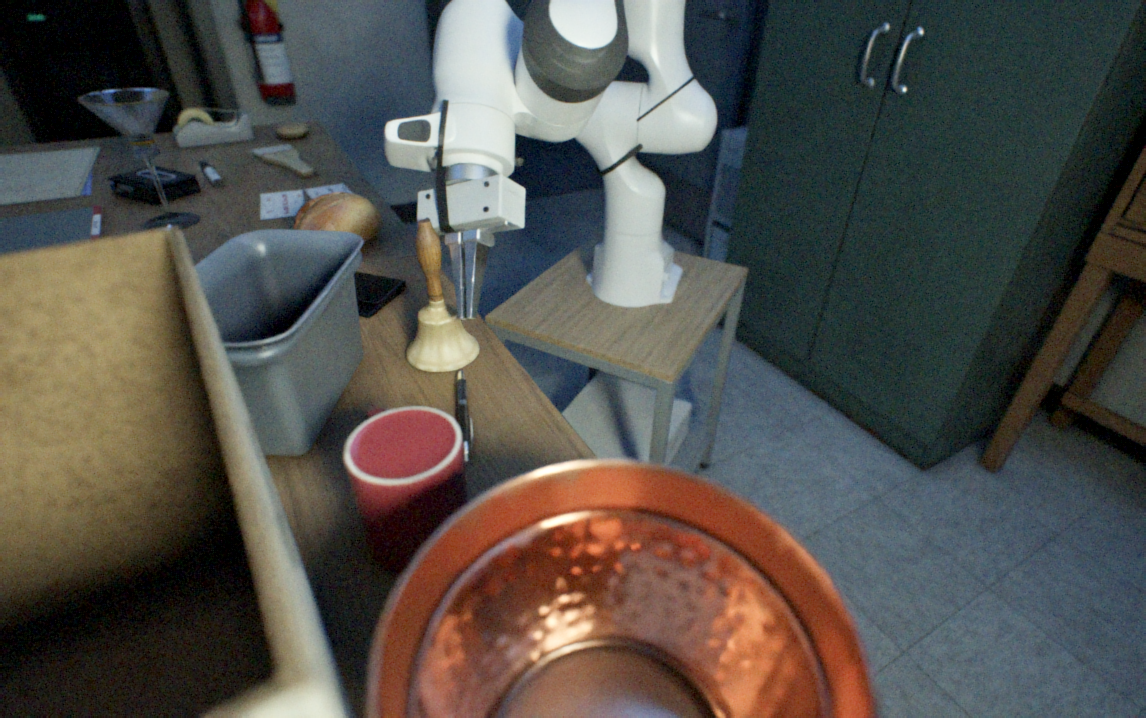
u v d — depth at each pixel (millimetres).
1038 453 1743
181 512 414
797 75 1654
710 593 351
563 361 2042
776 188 1825
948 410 1532
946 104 1338
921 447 1648
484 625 335
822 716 269
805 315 1858
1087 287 1357
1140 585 1381
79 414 349
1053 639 1262
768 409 1867
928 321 1511
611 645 391
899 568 1396
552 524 349
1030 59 1181
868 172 1546
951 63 1307
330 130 2610
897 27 1386
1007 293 1352
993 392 1635
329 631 408
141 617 407
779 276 1906
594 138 1011
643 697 364
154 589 425
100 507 381
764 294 1986
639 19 909
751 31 2348
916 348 1560
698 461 1478
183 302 352
